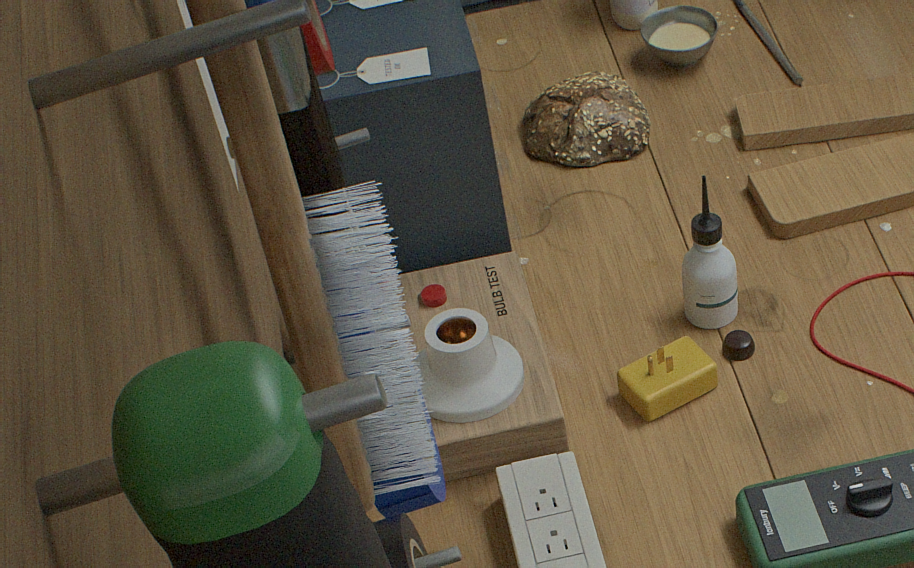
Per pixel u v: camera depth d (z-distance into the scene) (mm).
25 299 292
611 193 1557
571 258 1507
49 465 282
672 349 1390
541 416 1330
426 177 1399
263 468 259
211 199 607
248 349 269
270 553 271
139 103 483
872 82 1604
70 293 330
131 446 260
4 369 267
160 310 435
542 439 1342
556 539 1265
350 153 1365
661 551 1299
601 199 1553
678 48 1654
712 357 1421
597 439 1373
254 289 685
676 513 1321
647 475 1346
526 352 1374
